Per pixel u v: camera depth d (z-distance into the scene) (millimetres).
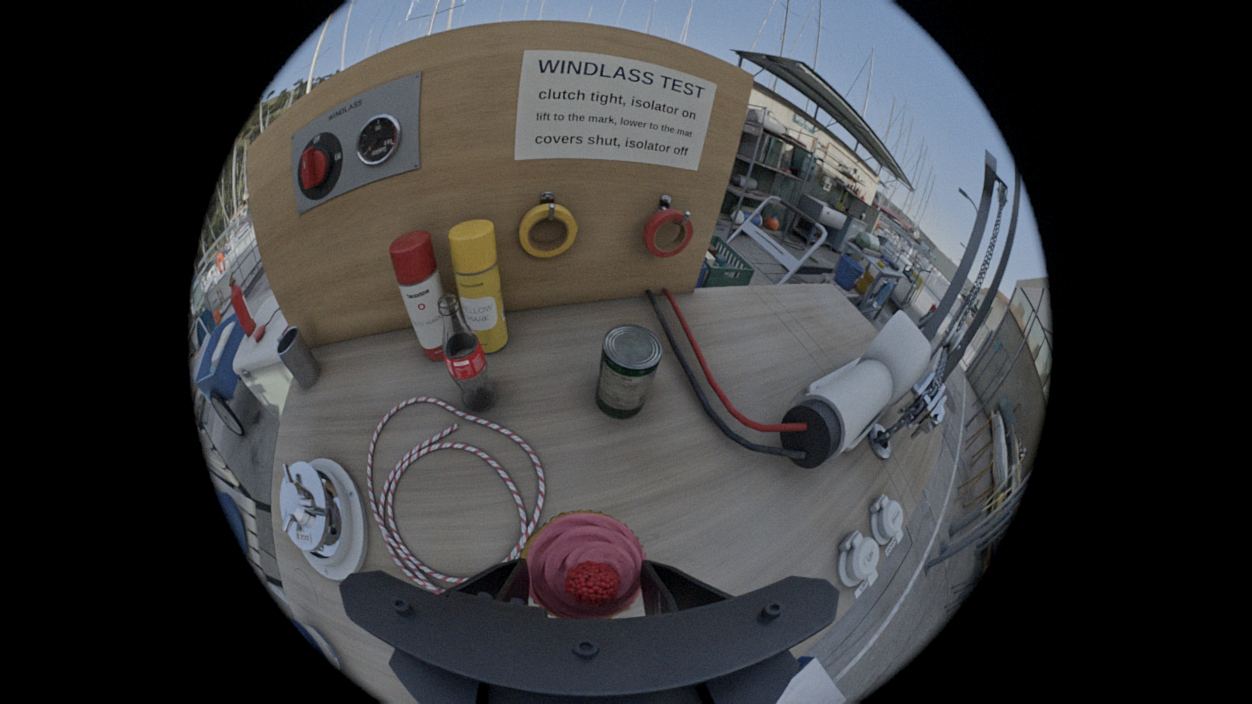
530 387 402
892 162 2391
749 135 2548
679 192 449
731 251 1566
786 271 2882
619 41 232
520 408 375
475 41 170
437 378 380
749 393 451
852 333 662
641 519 290
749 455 366
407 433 305
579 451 345
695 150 396
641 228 481
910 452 365
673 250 484
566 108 295
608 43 231
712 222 517
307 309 291
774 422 412
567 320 515
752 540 273
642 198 439
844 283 1942
